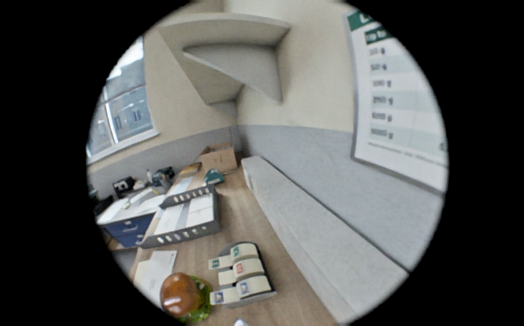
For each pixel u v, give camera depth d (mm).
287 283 177
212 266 191
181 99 819
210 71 305
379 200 120
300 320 100
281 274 199
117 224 367
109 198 492
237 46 193
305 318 102
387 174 106
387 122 88
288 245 225
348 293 72
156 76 626
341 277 94
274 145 426
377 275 76
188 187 630
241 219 382
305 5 94
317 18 98
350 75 112
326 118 182
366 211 143
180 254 241
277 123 356
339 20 76
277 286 174
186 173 800
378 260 93
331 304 94
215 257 246
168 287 105
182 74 733
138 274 139
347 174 171
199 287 147
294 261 216
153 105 714
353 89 117
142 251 214
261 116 465
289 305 132
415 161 67
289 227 194
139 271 149
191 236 293
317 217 203
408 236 75
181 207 446
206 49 170
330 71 136
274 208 249
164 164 933
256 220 372
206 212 395
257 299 127
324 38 112
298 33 146
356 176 155
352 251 123
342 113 149
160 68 613
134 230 438
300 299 140
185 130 934
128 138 736
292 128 289
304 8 100
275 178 368
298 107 241
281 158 400
